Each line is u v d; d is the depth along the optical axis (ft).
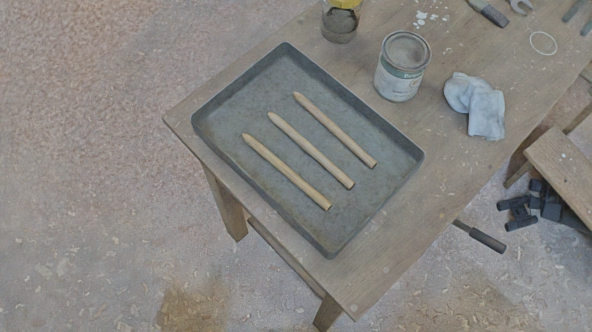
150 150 5.367
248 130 2.774
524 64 3.013
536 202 4.972
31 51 5.926
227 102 2.847
